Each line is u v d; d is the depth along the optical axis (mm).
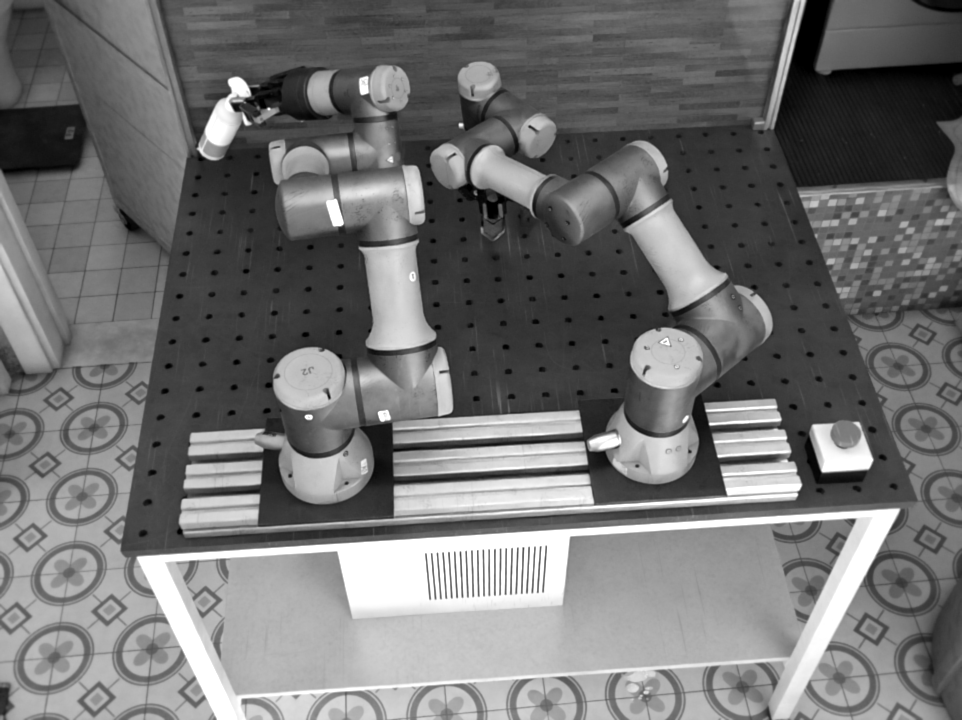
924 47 2743
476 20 1858
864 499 1522
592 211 1372
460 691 2204
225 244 1863
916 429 2628
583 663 2000
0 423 2652
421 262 1833
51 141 3324
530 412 1625
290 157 1461
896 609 2318
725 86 2000
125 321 2870
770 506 1515
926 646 2263
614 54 1930
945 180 2539
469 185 1794
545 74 1952
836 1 2615
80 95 2758
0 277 2489
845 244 2664
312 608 2075
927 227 2646
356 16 1836
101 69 2532
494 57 1917
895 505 1525
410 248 1337
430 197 1940
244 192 1951
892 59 2762
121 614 2319
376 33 1864
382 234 1315
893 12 2654
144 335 2837
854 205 2566
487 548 1893
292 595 2093
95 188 3217
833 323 1738
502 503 1474
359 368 1365
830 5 2634
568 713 2173
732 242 1861
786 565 2388
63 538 2441
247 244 1863
